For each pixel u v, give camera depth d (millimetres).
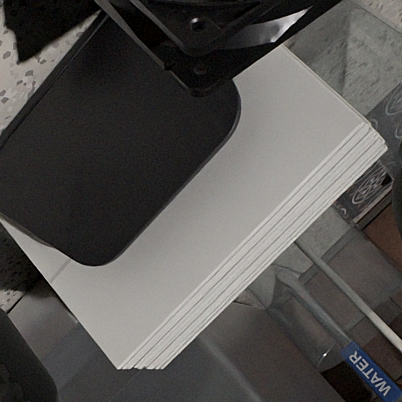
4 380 121
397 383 821
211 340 682
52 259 426
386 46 616
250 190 375
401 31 612
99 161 388
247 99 379
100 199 387
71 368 708
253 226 374
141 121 379
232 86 358
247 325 802
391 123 741
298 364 830
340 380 938
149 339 399
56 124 401
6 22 362
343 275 943
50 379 132
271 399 668
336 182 389
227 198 381
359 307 561
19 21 367
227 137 358
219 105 360
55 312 550
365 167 398
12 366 124
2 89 394
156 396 697
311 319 958
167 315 392
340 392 937
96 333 410
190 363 684
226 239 380
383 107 700
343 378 937
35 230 404
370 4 551
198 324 429
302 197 380
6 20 361
